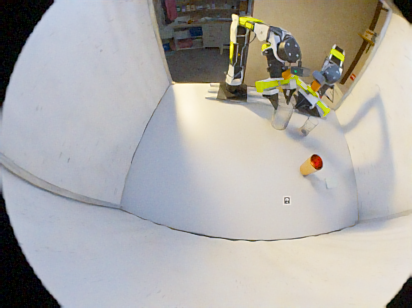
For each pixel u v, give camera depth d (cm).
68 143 20.5
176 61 261.6
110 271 6.5
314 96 35.6
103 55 25.0
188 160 58.4
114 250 12.1
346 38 69.3
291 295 7.4
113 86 36.3
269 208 49.0
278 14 80.8
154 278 9.8
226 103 75.1
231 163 58.1
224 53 279.7
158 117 70.1
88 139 29.2
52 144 13.7
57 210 8.8
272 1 67.2
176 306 5.7
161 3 116.9
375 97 35.0
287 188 52.8
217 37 261.3
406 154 15.5
